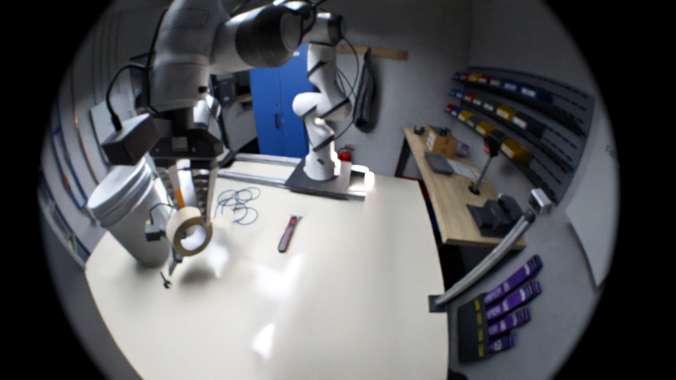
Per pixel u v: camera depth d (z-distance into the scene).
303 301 0.444
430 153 1.123
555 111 0.224
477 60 0.905
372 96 1.520
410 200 0.813
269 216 0.703
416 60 1.262
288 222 0.662
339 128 1.929
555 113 0.241
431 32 1.019
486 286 0.732
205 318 0.351
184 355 0.233
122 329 0.168
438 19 0.894
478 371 0.383
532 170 0.506
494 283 0.669
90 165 0.495
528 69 0.369
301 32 0.194
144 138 0.099
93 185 0.575
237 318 0.377
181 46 0.104
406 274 0.513
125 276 0.340
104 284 0.245
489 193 0.832
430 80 1.345
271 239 0.614
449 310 1.034
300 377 0.269
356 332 0.375
